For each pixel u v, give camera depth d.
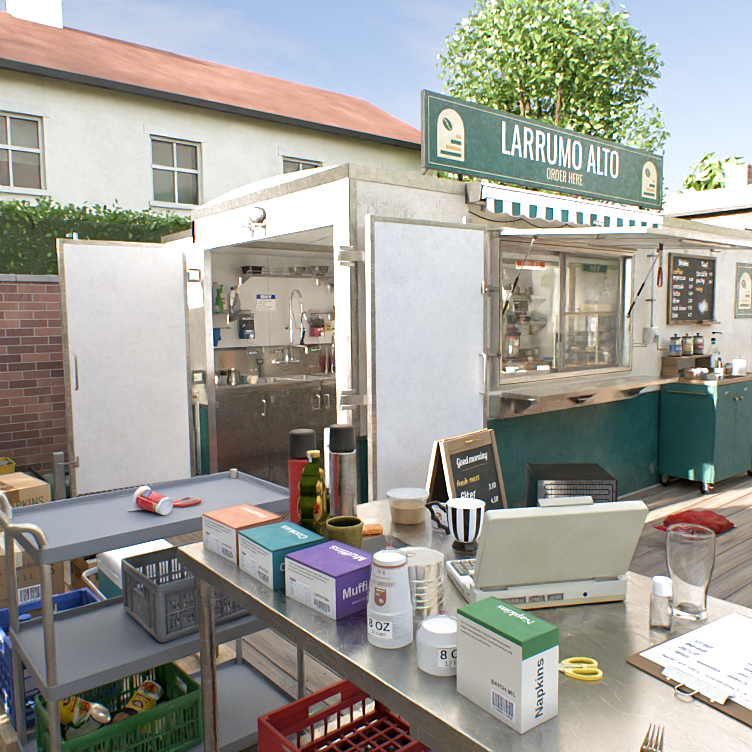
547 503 1.211
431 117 3.711
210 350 4.762
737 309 6.226
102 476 4.370
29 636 1.952
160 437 4.566
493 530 1.188
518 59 13.003
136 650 1.864
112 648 1.877
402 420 3.498
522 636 0.903
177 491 2.219
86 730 1.939
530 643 0.898
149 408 4.511
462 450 3.175
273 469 5.254
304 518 1.586
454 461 3.122
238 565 1.525
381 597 1.136
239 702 2.215
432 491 3.167
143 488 2.000
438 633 1.051
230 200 4.311
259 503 1.987
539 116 14.789
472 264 3.707
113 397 4.375
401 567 1.141
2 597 2.366
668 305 5.396
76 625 2.019
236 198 4.247
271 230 3.951
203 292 4.722
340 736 1.860
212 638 1.656
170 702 1.924
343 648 1.139
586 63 13.418
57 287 5.964
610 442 5.008
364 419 3.503
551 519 1.198
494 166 4.061
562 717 0.937
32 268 6.259
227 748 1.965
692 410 5.214
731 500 5.059
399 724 1.907
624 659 1.092
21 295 5.786
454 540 1.628
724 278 6.033
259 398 5.135
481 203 3.880
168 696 2.188
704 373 5.206
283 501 2.036
